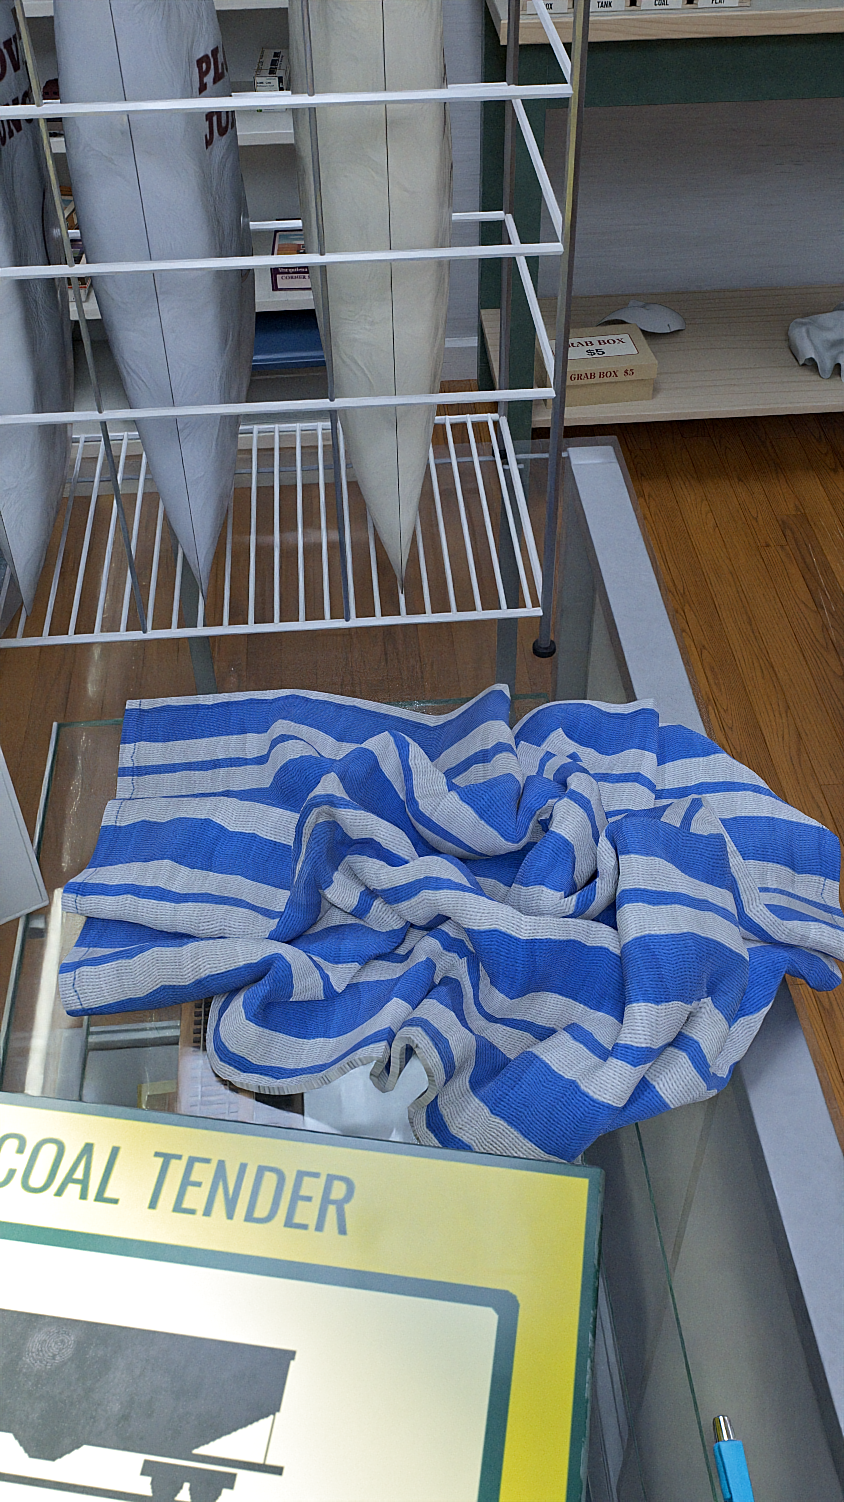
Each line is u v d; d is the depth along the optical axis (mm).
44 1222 438
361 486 772
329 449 2600
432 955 626
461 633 2322
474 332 2869
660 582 2417
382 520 770
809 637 2305
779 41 2035
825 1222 565
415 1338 411
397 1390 400
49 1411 397
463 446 2740
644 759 722
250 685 2232
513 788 655
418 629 2330
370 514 786
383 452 736
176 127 621
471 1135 571
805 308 2744
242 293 752
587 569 1037
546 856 627
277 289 2482
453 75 2514
